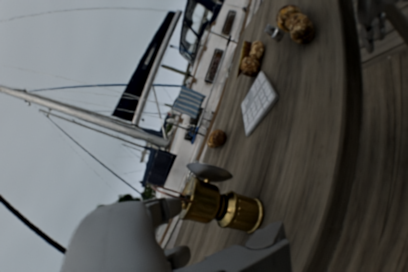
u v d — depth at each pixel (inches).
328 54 6.59
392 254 11.47
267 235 2.97
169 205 6.21
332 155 5.54
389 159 15.28
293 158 7.93
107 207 3.08
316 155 6.42
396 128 14.80
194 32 146.07
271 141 10.52
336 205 5.12
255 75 16.72
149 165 379.54
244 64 15.66
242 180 12.88
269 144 10.66
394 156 14.62
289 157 8.28
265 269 2.09
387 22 20.27
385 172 15.52
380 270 12.03
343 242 18.64
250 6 88.81
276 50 12.95
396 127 14.82
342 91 5.54
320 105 6.79
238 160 14.88
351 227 18.31
